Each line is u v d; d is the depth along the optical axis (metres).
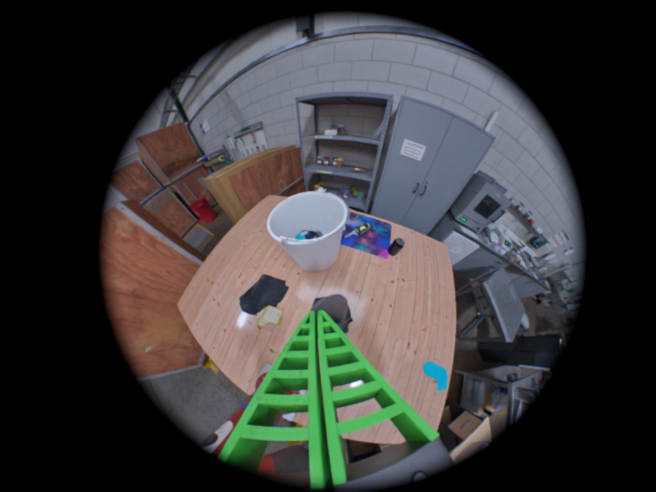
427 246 0.719
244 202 0.856
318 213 0.580
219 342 0.300
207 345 0.270
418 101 0.362
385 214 1.449
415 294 0.528
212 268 0.512
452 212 1.041
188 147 0.934
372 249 0.670
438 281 0.570
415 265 0.627
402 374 0.308
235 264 0.551
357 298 0.514
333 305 0.146
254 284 0.481
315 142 1.181
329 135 0.838
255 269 0.551
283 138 1.190
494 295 0.598
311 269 0.538
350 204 1.546
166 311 0.273
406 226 1.470
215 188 0.709
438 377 0.268
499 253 0.792
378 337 0.414
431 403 0.199
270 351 0.341
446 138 0.492
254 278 0.522
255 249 0.622
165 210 1.017
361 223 0.785
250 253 0.604
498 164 0.499
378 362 0.350
